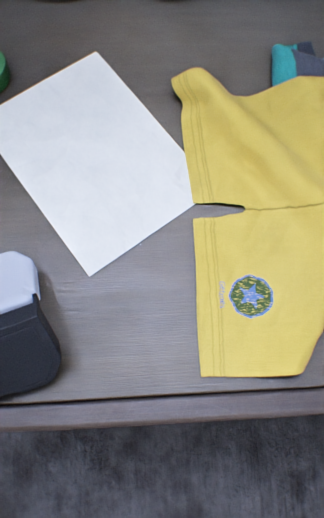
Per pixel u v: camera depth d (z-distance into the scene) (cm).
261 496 102.5
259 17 46.6
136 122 41.6
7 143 40.7
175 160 40.4
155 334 35.2
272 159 37.0
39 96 42.4
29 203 38.8
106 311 35.8
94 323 35.4
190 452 105.6
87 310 35.8
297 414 33.6
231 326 35.3
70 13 46.4
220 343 34.8
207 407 33.5
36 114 41.8
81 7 46.7
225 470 104.4
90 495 102.0
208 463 104.9
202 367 34.2
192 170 39.9
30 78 43.3
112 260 37.1
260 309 35.7
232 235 37.8
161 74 43.7
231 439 106.7
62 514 100.4
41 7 46.8
